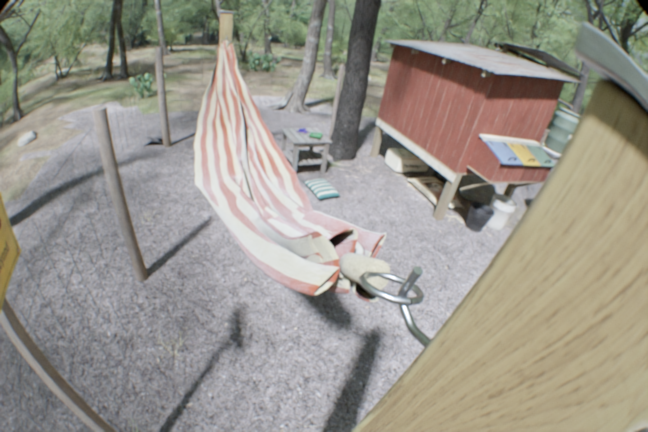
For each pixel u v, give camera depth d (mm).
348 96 3841
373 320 2132
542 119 2997
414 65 3395
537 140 3183
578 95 5603
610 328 98
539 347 133
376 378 1773
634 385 79
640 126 78
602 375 100
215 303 2027
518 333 145
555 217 123
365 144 5057
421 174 4412
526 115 2871
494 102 2619
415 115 3513
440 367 207
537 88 2690
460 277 2659
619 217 94
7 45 2933
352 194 3568
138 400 1409
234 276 2256
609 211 98
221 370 1655
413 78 3450
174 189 3074
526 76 2573
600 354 102
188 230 2588
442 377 205
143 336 1719
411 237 3046
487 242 3208
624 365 89
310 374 1733
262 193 1551
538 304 134
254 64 8938
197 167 1702
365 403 1635
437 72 3061
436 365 211
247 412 1493
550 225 125
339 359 1843
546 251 128
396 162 4202
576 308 115
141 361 1589
